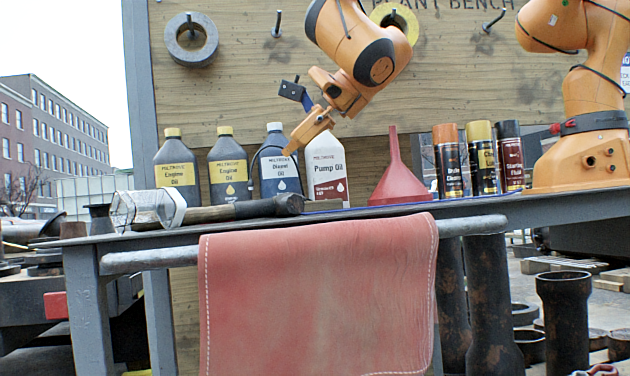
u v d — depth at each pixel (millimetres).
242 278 524
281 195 793
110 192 5735
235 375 520
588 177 804
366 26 776
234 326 521
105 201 5722
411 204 889
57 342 2496
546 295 1692
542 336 1994
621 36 801
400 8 1204
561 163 813
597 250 1107
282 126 1225
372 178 1456
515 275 4606
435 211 661
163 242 601
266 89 1222
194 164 1062
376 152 1461
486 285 1621
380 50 769
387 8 1198
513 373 1581
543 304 1745
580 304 1651
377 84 834
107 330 600
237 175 1080
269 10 1231
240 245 526
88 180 5680
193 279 1359
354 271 553
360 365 553
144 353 2245
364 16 796
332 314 540
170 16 1189
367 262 554
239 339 521
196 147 1189
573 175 809
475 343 1668
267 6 1230
